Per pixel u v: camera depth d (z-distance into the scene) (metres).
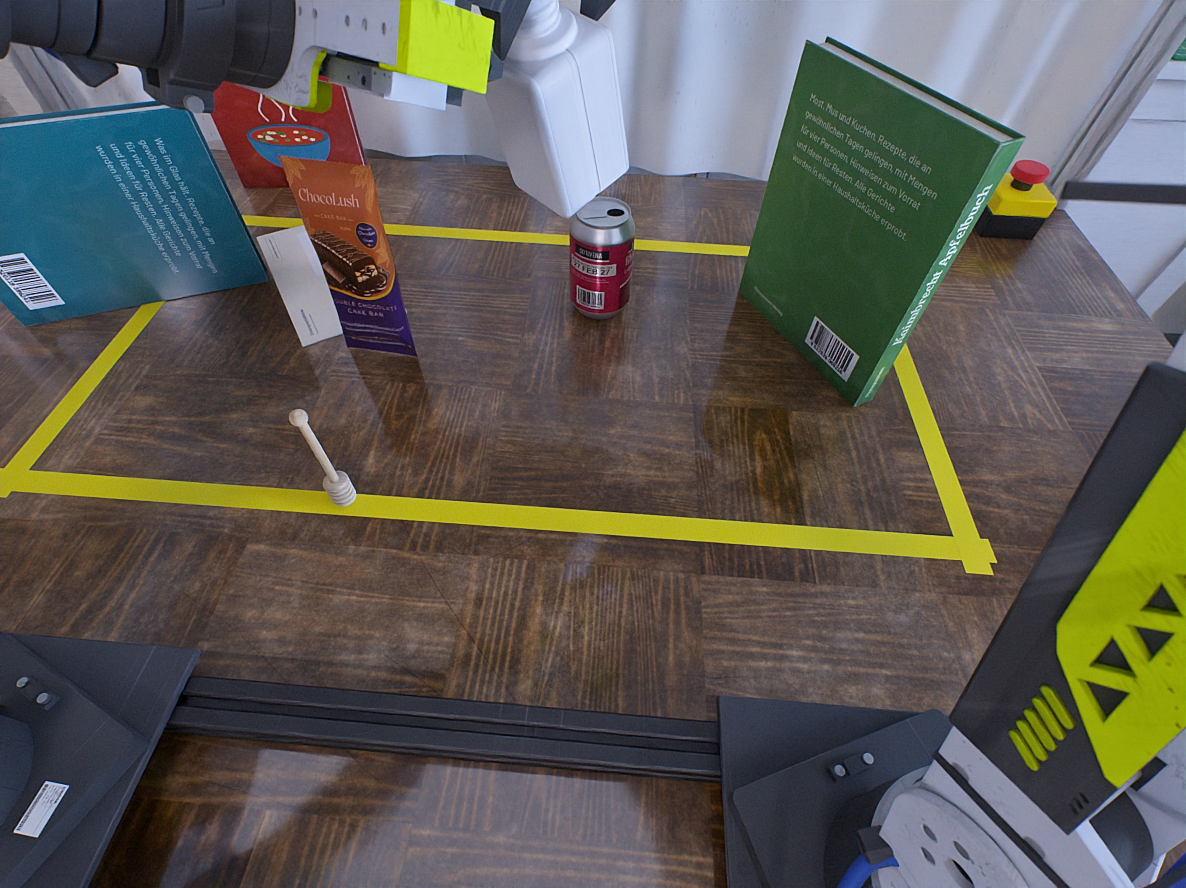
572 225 0.586
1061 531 0.134
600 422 0.562
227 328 0.634
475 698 0.406
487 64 0.199
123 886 0.339
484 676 0.415
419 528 0.487
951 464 0.539
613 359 0.616
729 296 0.685
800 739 0.360
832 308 0.562
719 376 0.604
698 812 0.367
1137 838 0.198
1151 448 0.112
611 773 0.377
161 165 0.563
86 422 0.550
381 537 0.481
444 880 0.343
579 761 0.357
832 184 0.514
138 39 0.184
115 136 0.534
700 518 0.499
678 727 0.369
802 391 0.593
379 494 0.507
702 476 0.526
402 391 0.582
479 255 0.725
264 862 0.347
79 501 0.497
